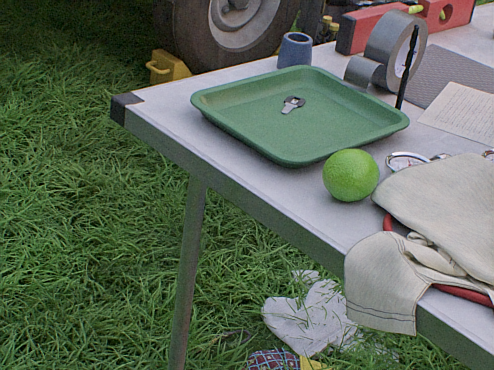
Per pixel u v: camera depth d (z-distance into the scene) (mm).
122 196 2259
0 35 2864
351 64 1207
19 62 2757
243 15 2858
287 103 1183
